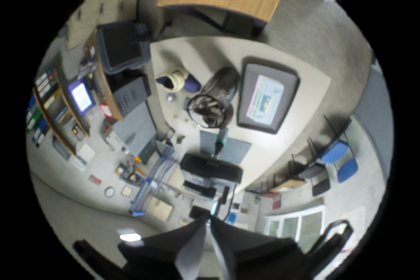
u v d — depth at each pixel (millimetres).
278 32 532
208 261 1222
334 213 422
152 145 2421
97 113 1082
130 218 1919
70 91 412
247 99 321
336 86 533
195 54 263
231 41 208
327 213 553
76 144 728
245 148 496
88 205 780
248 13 118
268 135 398
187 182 815
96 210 925
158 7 503
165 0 102
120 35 304
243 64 248
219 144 382
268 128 370
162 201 2776
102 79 681
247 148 491
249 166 605
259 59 221
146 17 606
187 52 263
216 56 254
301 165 1649
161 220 2519
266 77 247
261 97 293
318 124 996
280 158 1762
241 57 235
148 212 2620
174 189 2819
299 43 505
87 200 797
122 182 1887
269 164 532
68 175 499
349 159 523
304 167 1626
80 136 731
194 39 226
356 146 419
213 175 624
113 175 1609
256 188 3108
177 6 151
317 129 1050
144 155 2185
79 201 590
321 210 732
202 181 664
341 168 600
